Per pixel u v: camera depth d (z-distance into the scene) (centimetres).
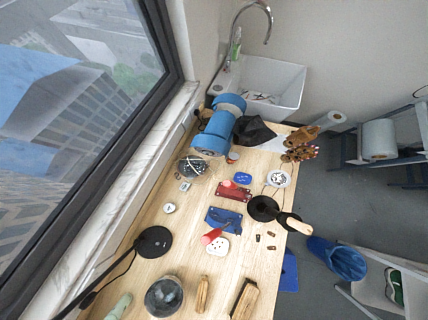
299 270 116.9
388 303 100.6
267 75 104.8
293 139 68.0
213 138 48.6
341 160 138.8
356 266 98.6
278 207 61.1
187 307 48.5
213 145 47.7
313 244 116.5
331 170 145.4
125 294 48.8
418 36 69.6
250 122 75.8
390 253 123.7
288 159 69.2
